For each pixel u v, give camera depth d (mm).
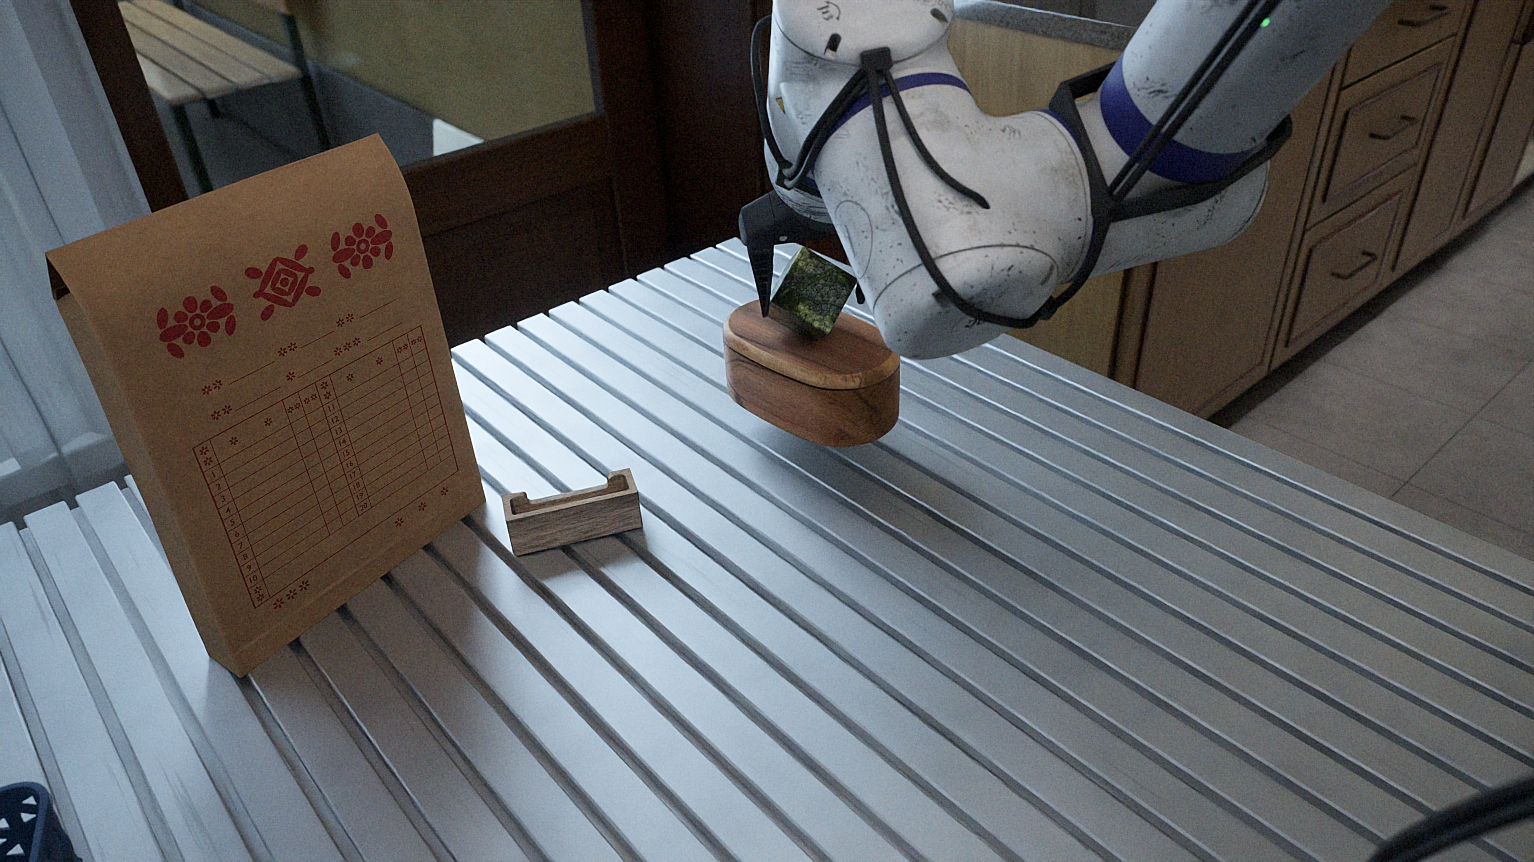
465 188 1822
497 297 1955
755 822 668
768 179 1882
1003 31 1642
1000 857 642
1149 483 945
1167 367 1845
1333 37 468
